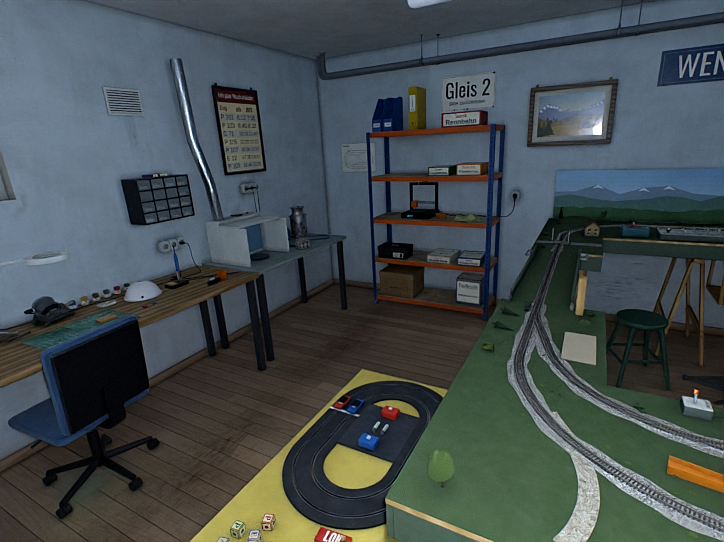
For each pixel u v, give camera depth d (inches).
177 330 125.58
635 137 127.22
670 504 31.86
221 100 130.56
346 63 165.47
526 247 152.57
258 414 104.04
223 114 131.83
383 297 170.00
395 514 34.11
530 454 37.87
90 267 101.52
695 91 117.46
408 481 35.57
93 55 97.19
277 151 156.61
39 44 87.76
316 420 69.91
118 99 102.82
